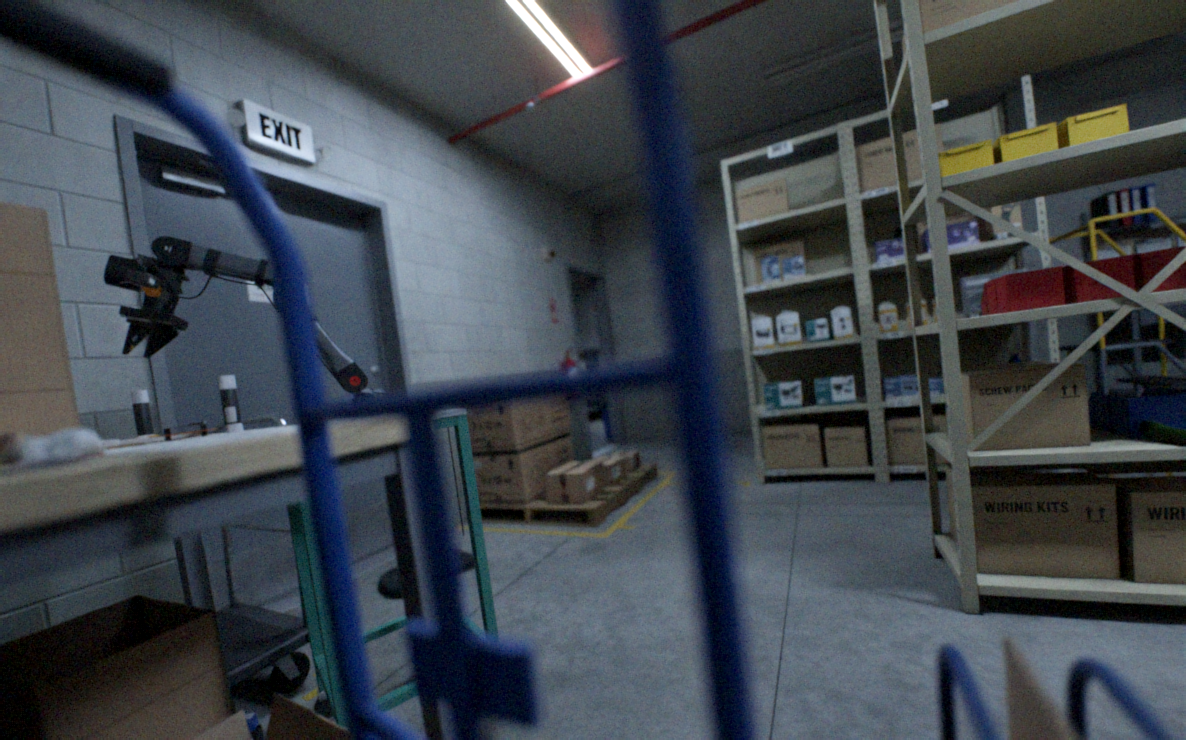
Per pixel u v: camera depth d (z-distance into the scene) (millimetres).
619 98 3394
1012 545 1403
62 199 1557
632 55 221
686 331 233
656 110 228
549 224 4651
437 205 3241
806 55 3105
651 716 1174
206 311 2063
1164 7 1243
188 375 1979
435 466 289
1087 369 3856
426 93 3052
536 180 4506
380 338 2876
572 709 1237
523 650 283
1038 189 1468
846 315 2852
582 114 3545
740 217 3093
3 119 1441
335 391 2592
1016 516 1392
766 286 3032
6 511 340
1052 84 3778
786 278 3004
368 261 2859
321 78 2512
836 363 3295
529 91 3177
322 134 2489
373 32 2475
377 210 2800
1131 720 308
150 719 749
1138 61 3518
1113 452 1219
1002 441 1384
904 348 3097
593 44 2794
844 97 3742
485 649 293
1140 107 3543
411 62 2744
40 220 718
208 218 2103
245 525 1648
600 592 1898
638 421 5824
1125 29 1333
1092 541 1313
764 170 4887
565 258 4887
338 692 1001
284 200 2432
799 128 4193
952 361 1369
